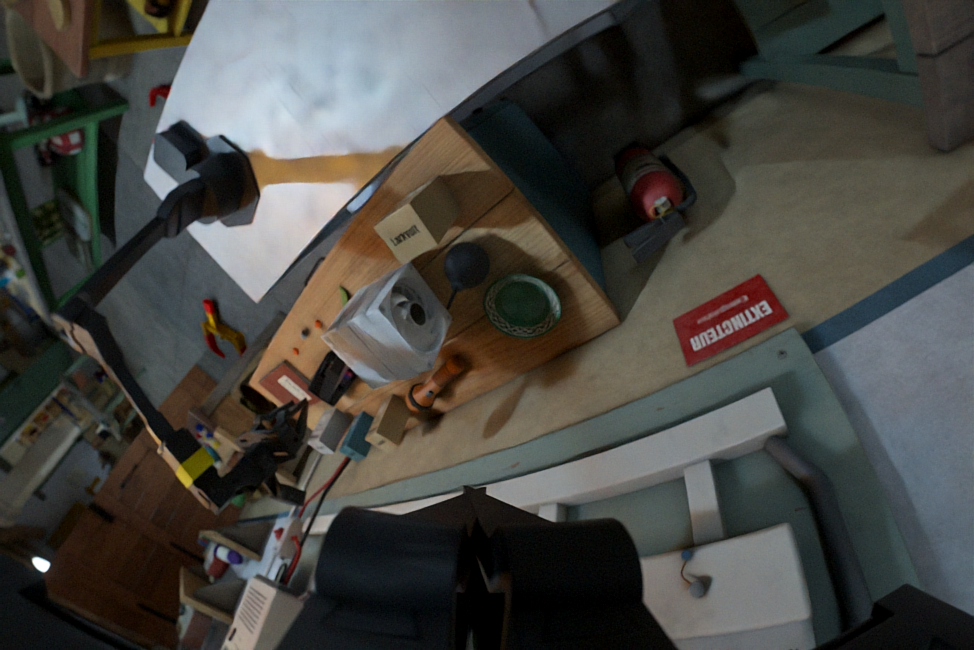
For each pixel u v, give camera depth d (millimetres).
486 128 591
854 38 527
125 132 1090
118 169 1235
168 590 1513
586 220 854
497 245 523
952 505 129
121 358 315
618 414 442
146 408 321
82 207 1175
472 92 446
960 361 168
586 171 1101
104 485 1453
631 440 400
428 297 557
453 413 810
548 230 500
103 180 1286
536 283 539
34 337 3011
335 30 390
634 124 968
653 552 288
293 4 359
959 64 170
